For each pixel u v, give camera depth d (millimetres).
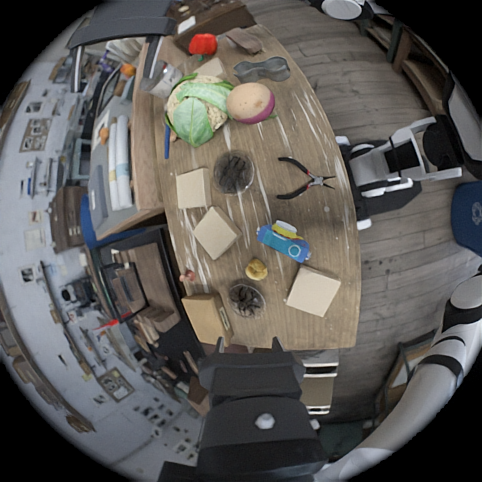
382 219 884
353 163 489
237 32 227
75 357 1082
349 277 290
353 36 450
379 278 939
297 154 298
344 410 1117
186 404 2610
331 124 918
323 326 328
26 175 866
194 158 405
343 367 1125
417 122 185
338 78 764
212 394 97
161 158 460
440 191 564
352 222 274
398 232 831
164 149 449
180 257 485
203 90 228
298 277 313
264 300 386
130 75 461
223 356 150
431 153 190
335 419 1186
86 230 1508
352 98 776
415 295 771
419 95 395
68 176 1369
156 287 557
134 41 354
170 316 509
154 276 548
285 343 380
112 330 1616
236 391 99
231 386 106
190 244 457
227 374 123
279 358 145
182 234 464
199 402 467
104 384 1354
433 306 648
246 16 383
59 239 1357
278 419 56
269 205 343
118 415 1138
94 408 846
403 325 823
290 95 272
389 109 646
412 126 205
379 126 743
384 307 925
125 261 487
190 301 423
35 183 1068
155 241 529
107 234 746
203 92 231
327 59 731
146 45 373
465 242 352
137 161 433
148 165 473
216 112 276
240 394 94
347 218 278
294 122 285
